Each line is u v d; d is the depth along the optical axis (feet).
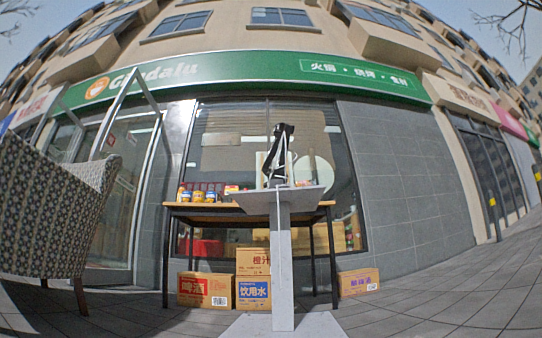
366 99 8.601
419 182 6.731
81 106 7.719
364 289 4.171
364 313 2.675
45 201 1.184
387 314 2.308
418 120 8.300
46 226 1.157
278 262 2.805
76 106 7.788
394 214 6.156
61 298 1.662
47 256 1.088
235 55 9.002
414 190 6.572
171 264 5.326
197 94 8.362
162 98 8.301
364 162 7.035
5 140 0.647
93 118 7.915
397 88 8.556
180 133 7.395
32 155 1.021
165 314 2.800
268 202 3.233
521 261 1.163
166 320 2.492
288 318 2.410
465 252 5.062
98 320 1.610
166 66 8.728
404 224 5.986
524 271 0.835
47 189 1.225
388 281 4.995
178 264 5.345
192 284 3.873
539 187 1.830
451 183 6.751
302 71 8.488
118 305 2.565
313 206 3.574
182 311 3.195
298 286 5.197
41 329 0.618
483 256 3.130
